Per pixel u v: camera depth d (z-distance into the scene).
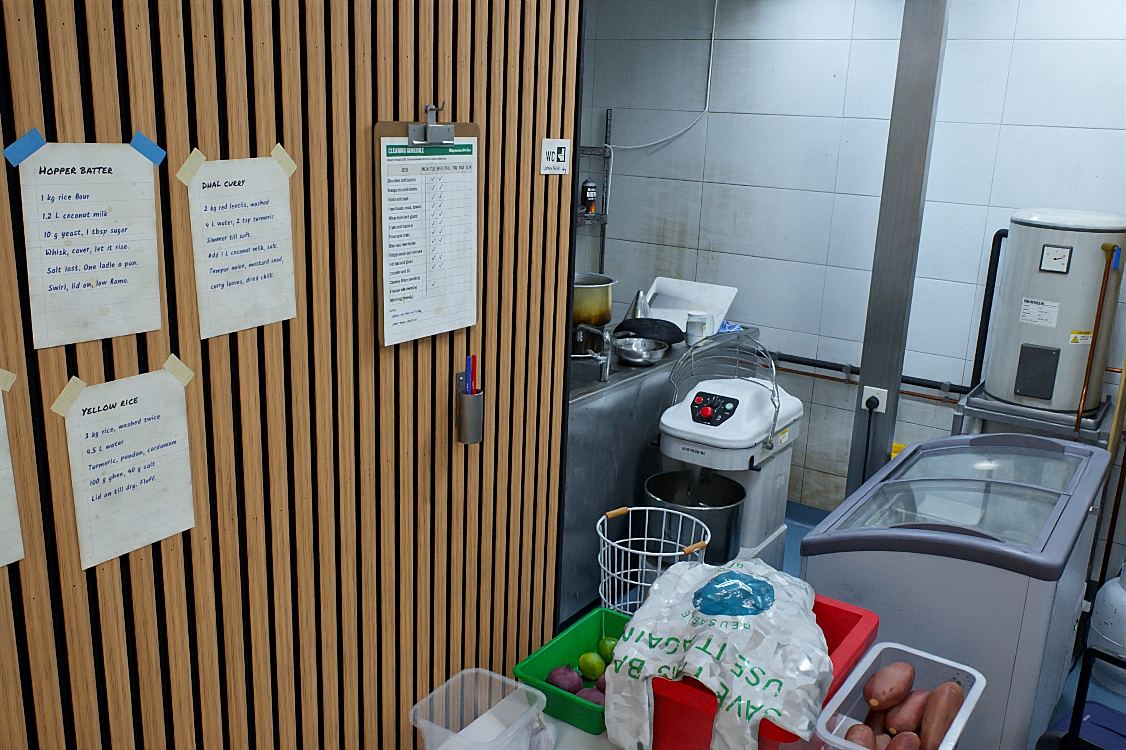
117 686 1.188
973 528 2.347
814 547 2.522
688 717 1.502
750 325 4.390
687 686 1.452
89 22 1.017
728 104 4.251
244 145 1.200
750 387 3.513
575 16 1.714
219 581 1.295
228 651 1.322
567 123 1.751
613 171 4.633
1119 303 3.561
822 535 2.527
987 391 3.559
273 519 1.346
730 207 4.336
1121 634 3.159
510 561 1.852
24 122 0.981
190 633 1.279
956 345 3.909
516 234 1.696
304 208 1.309
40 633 1.093
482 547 1.769
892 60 3.840
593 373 3.649
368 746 1.602
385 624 1.582
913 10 2.903
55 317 1.041
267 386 1.296
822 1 3.946
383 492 1.522
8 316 1.002
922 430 4.049
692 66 4.310
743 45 4.164
